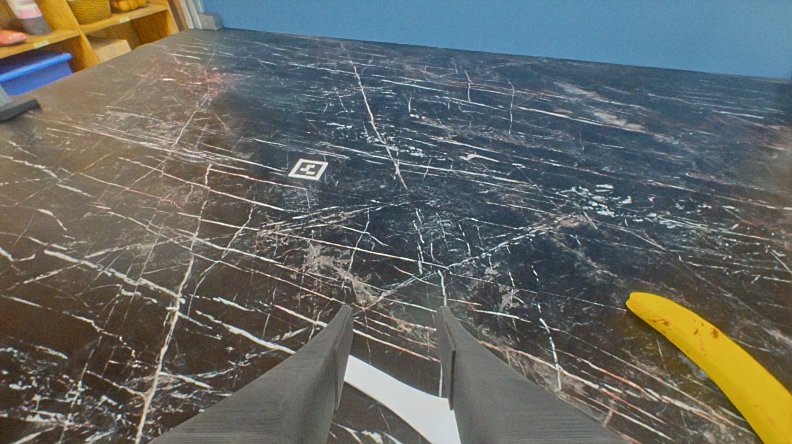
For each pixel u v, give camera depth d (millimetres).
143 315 285
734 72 783
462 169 461
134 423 226
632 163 487
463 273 329
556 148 511
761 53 750
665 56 788
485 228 377
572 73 756
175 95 603
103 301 293
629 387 254
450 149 498
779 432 217
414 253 346
